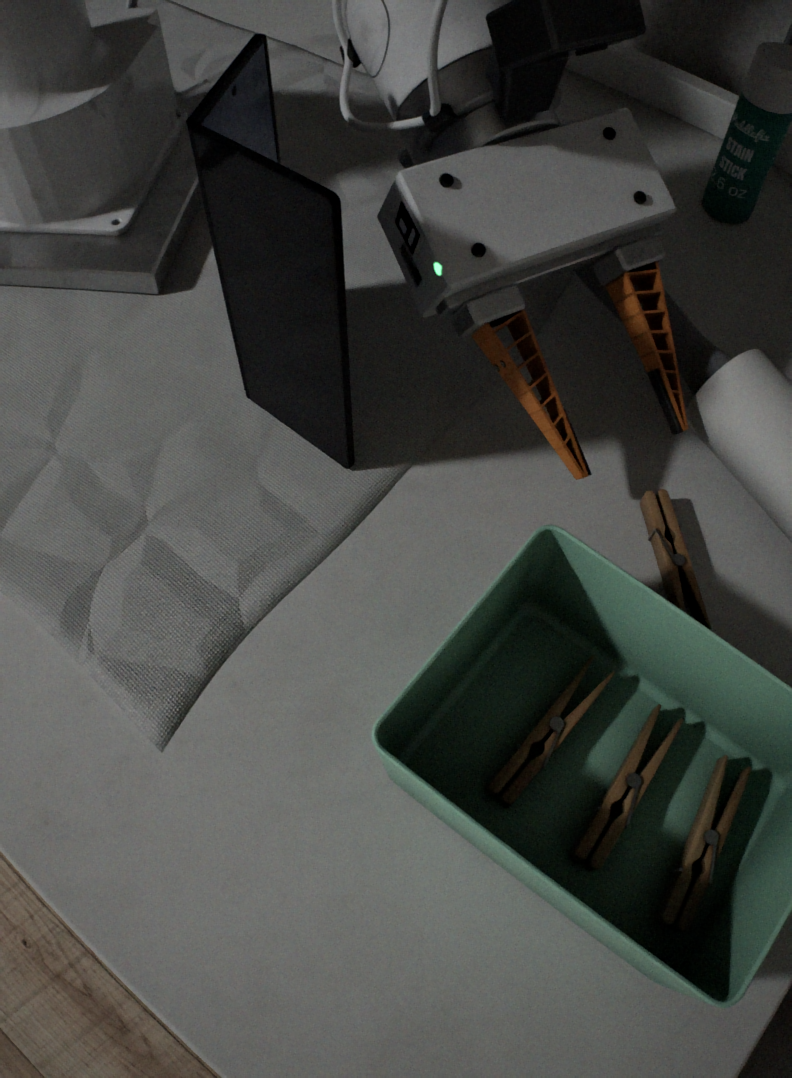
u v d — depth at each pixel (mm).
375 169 494
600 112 534
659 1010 268
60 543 361
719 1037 262
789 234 474
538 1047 263
